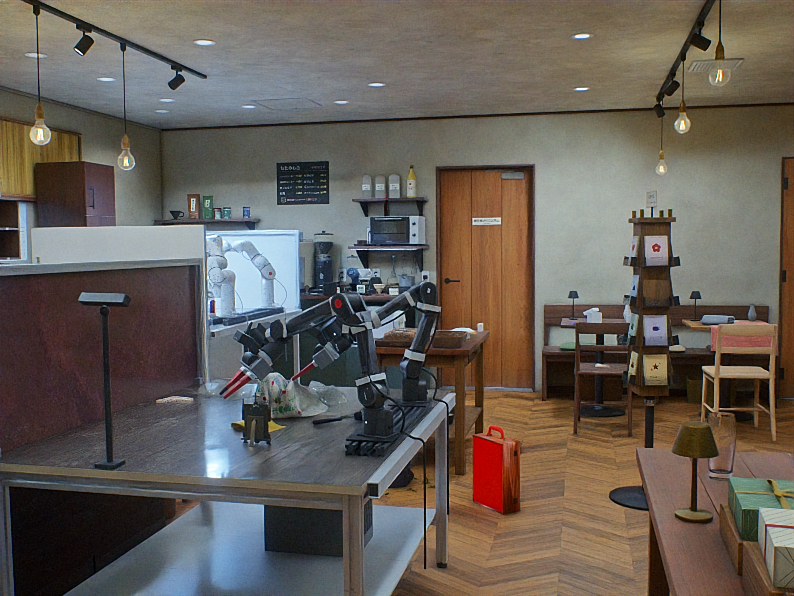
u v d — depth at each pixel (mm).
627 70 5476
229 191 7907
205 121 7559
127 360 3039
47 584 3006
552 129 7199
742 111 6845
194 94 6213
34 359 2520
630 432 5631
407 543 3011
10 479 2288
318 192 7706
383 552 2925
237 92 6153
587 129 7133
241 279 6871
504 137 7296
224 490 2129
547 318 7278
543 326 7329
